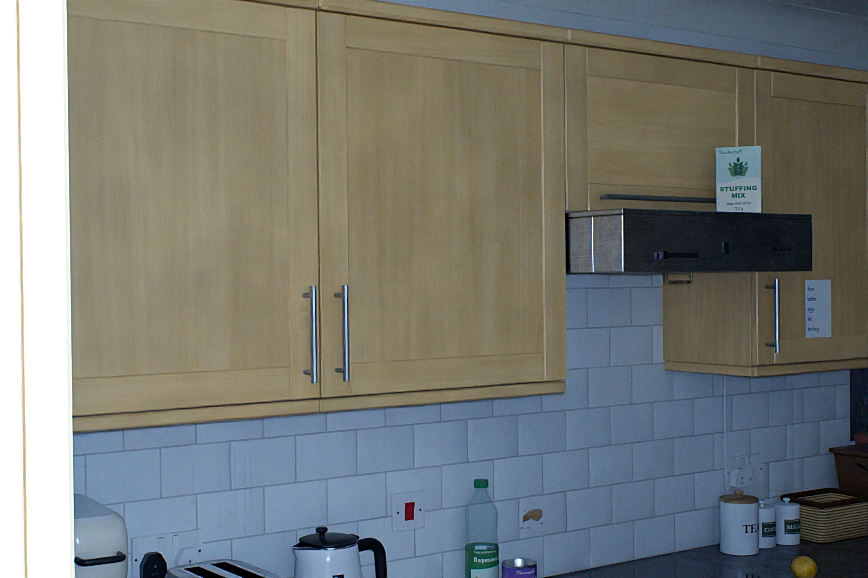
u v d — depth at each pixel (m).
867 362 3.157
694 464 3.233
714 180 2.831
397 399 2.328
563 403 2.972
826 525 3.270
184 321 2.082
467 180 2.424
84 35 1.983
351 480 2.629
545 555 2.939
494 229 2.463
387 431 2.681
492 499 2.847
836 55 3.582
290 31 2.192
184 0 2.076
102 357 2.000
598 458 3.037
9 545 0.453
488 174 2.454
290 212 2.192
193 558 2.387
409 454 2.715
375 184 2.301
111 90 2.009
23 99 0.459
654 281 3.148
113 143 2.010
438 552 2.761
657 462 3.154
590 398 3.022
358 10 2.258
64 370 0.466
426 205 2.368
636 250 2.451
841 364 3.096
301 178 2.205
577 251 2.542
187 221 2.085
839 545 3.247
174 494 2.398
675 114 2.758
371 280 2.296
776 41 3.422
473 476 2.816
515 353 2.491
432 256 2.376
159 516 2.380
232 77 2.133
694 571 2.952
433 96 2.377
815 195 3.039
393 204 2.324
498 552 2.736
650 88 2.713
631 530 3.102
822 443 3.536
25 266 0.460
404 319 2.339
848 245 3.114
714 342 3.019
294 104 2.197
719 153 2.714
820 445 3.531
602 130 2.631
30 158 0.459
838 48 3.578
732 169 2.704
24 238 0.460
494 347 2.463
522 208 2.504
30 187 0.459
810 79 3.020
